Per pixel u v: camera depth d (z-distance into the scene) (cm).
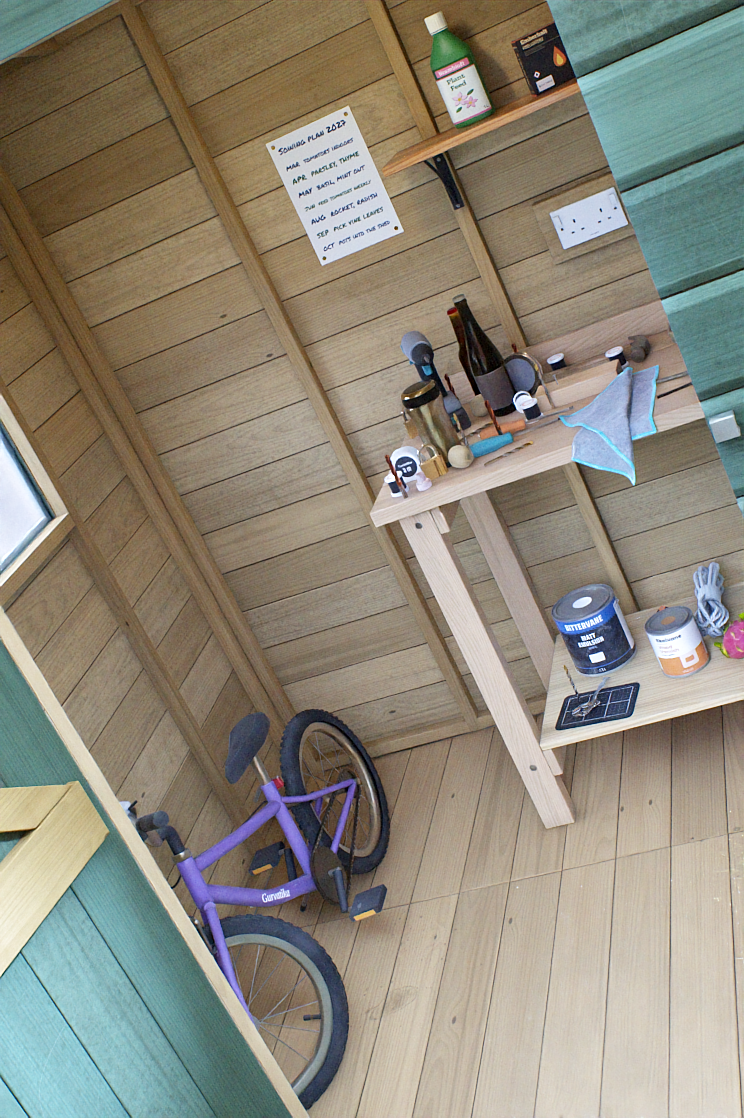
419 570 341.8
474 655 287.6
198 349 327.9
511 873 295.4
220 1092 192.6
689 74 129.7
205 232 314.3
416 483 273.9
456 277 306.4
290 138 300.2
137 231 317.7
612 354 284.4
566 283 301.6
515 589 327.0
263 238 311.9
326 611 353.0
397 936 293.0
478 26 281.7
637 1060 233.2
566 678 314.1
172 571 345.6
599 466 258.3
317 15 287.6
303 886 287.1
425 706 359.6
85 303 328.8
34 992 168.2
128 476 339.8
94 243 321.4
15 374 308.1
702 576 320.8
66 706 287.4
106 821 185.2
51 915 173.2
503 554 323.5
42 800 173.8
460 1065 250.6
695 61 129.1
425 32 284.5
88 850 178.4
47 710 183.9
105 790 190.3
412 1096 248.9
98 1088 173.5
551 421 271.6
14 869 167.1
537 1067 241.9
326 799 318.8
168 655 331.3
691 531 321.4
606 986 252.3
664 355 281.5
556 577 334.4
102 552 318.5
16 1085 162.7
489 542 322.8
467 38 283.4
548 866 291.6
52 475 303.0
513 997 260.5
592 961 259.8
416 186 299.3
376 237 306.0
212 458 340.2
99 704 298.6
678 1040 233.2
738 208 134.3
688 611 293.3
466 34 282.9
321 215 306.4
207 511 347.4
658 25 128.4
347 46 289.1
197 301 322.3
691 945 251.9
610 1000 248.5
